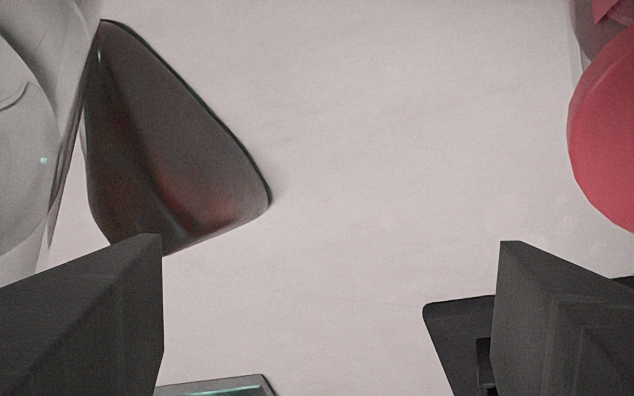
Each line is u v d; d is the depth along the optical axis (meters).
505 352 0.097
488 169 0.324
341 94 0.306
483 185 0.329
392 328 0.379
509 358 0.096
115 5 0.288
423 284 0.362
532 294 0.090
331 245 0.350
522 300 0.092
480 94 0.305
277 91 0.306
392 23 0.289
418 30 0.290
